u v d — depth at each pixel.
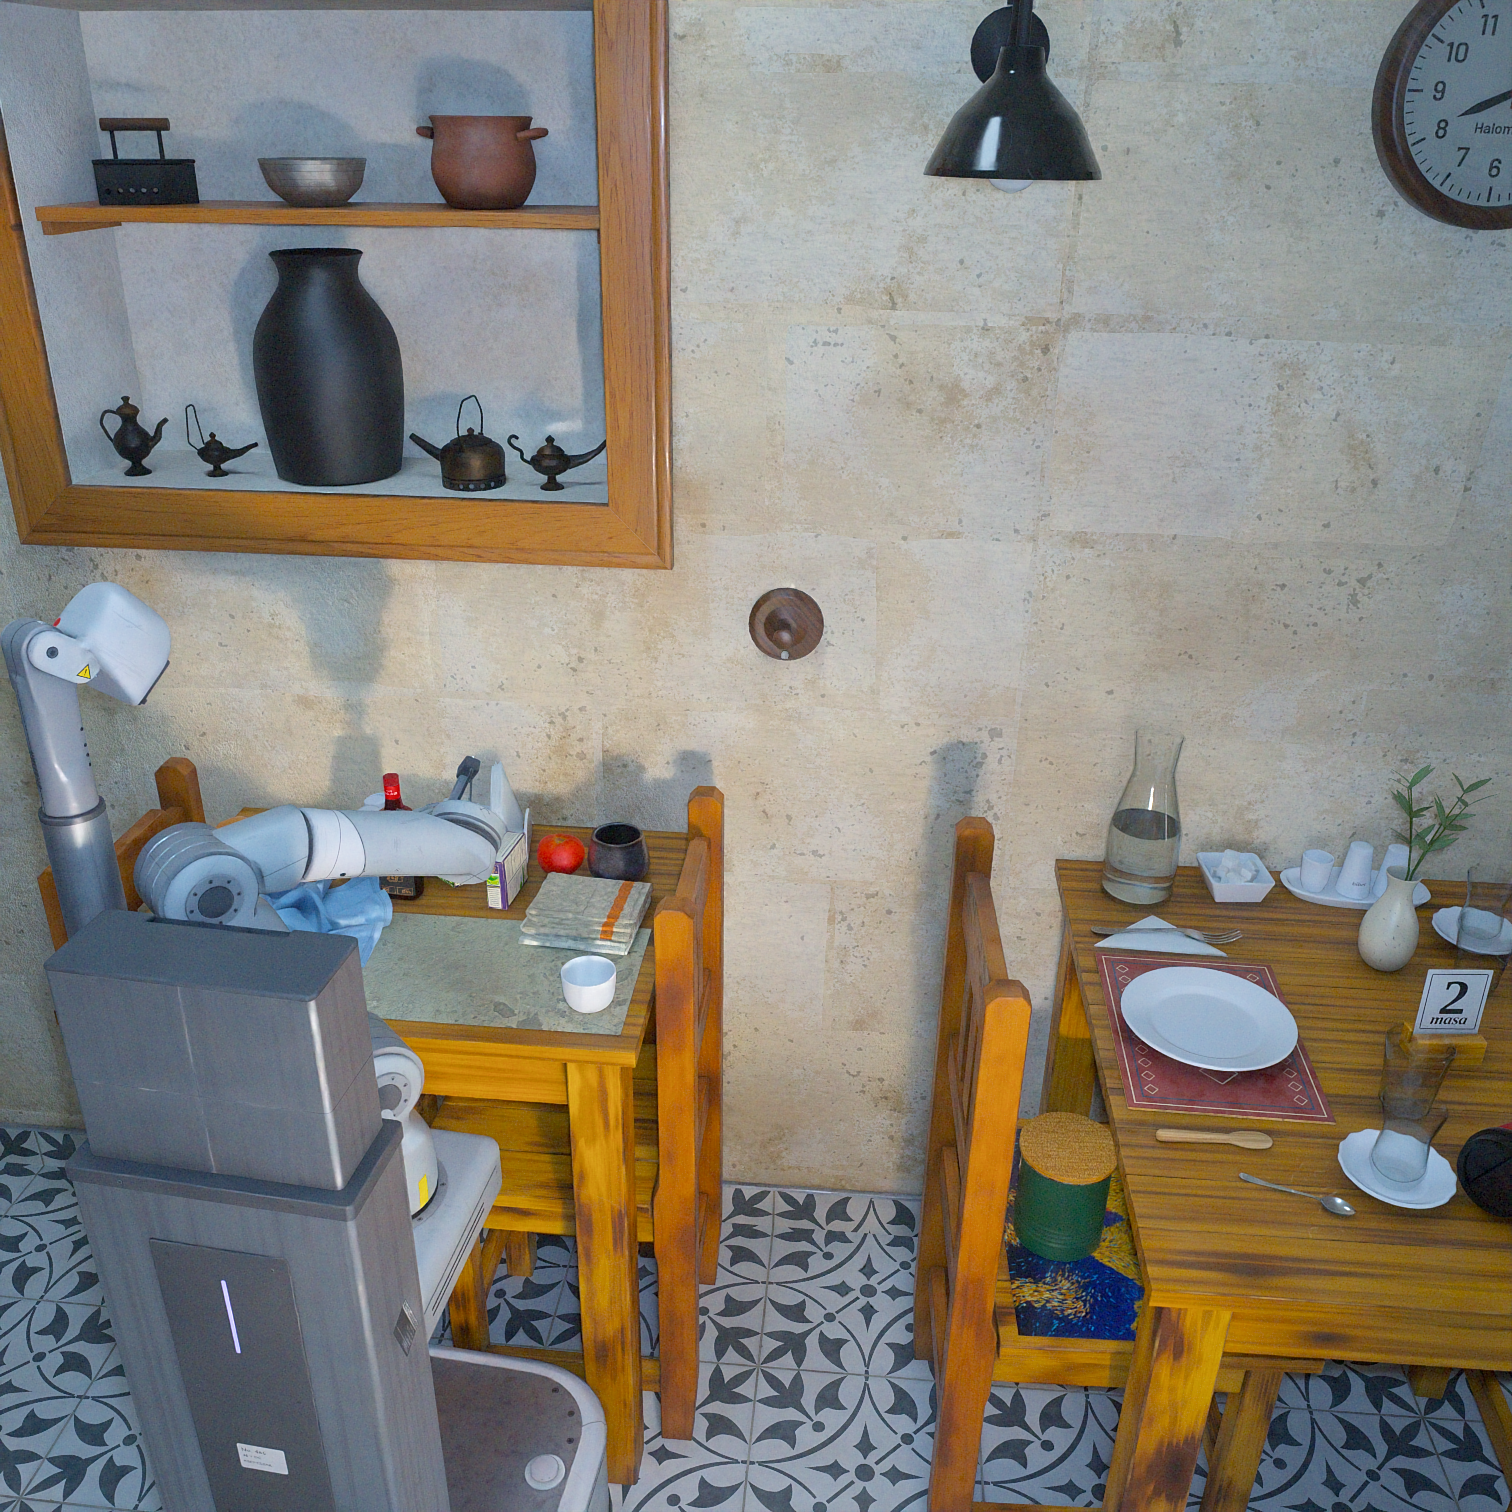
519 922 1.749
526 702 1.939
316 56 1.801
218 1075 1.046
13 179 1.688
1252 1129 1.421
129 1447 1.890
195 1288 1.132
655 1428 1.939
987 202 1.603
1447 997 1.509
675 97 1.585
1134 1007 1.581
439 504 1.802
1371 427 1.674
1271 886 1.816
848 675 1.876
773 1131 2.229
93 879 1.141
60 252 1.797
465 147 1.685
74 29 1.795
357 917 1.690
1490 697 1.807
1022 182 1.417
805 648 1.847
